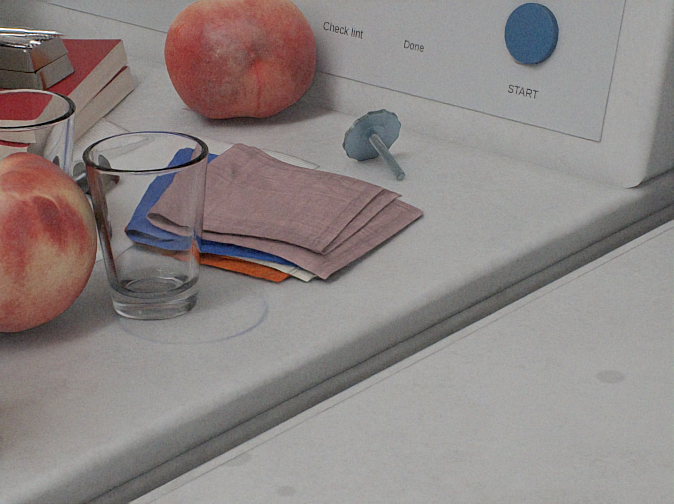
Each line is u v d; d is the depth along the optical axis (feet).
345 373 2.710
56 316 2.691
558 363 2.451
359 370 2.730
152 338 2.679
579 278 2.725
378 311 2.753
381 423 2.300
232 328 2.705
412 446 2.241
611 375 2.414
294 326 2.707
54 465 2.322
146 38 4.082
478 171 3.332
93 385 2.536
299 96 3.613
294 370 2.608
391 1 3.572
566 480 2.153
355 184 3.146
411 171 3.340
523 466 2.187
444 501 2.114
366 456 2.220
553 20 3.295
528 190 3.231
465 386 2.393
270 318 2.736
